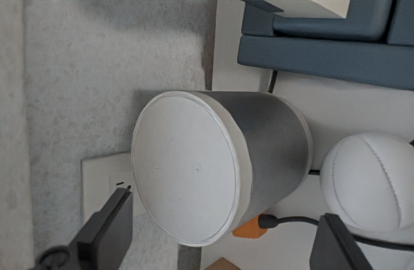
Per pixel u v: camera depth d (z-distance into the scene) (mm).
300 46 203
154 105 194
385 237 210
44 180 215
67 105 220
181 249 352
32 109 201
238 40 286
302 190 253
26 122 166
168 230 195
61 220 230
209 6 323
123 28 246
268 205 195
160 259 326
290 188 213
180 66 304
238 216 159
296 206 258
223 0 294
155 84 282
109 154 255
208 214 168
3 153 158
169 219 193
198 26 315
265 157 171
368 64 175
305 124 229
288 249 267
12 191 164
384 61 169
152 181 203
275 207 273
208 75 340
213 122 159
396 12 163
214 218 165
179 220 186
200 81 331
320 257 121
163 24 278
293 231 262
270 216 261
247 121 172
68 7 209
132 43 255
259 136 172
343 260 100
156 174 199
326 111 233
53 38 204
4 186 161
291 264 266
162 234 322
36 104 203
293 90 251
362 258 97
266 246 284
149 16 264
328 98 231
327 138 234
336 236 110
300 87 246
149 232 307
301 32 196
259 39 226
